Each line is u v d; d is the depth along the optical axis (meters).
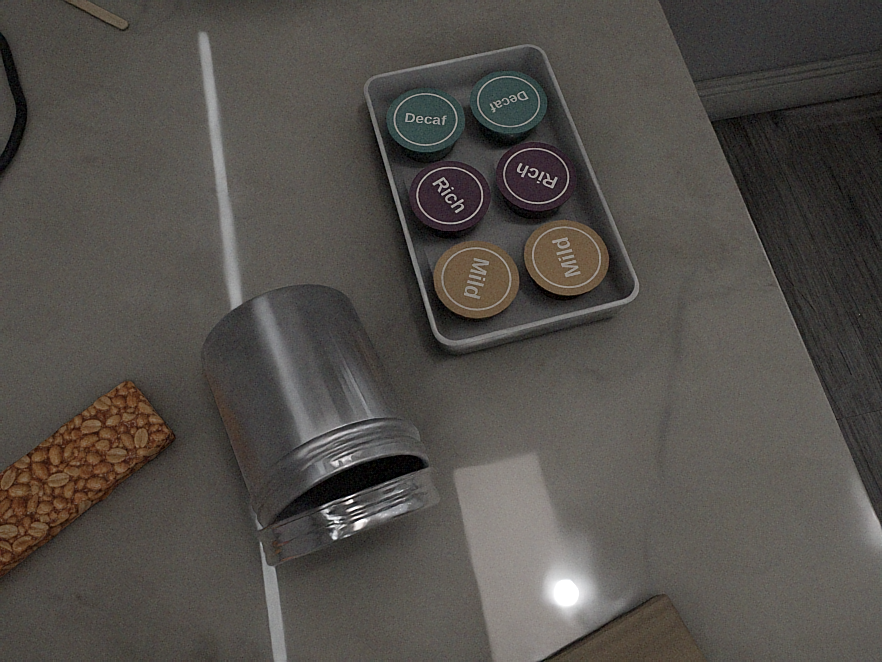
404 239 0.468
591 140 0.498
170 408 0.426
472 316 0.422
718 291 0.457
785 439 0.423
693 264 0.464
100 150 0.491
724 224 0.475
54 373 0.433
